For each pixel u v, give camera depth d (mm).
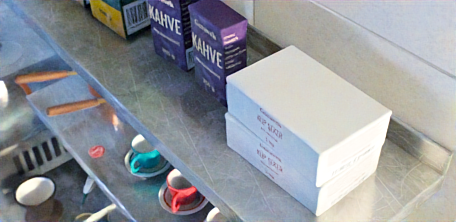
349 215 668
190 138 769
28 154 1670
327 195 648
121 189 1136
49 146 1707
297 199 683
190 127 785
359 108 639
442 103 679
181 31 822
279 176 688
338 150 605
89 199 1709
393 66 714
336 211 673
